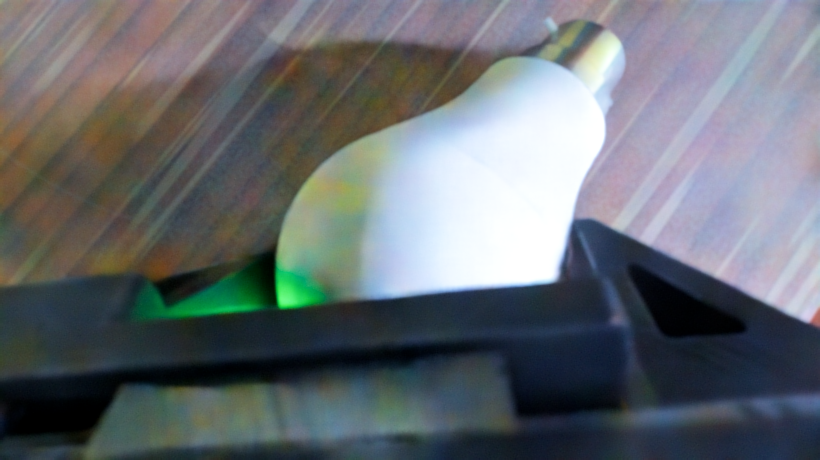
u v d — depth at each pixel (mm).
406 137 96
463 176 88
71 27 164
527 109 106
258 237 147
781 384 67
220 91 155
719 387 68
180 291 81
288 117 152
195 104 156
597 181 140
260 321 55
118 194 153
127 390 54
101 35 163
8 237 154
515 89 110
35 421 62
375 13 155
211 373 53
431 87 149
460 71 149
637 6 148
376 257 82
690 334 86
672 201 137
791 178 135
